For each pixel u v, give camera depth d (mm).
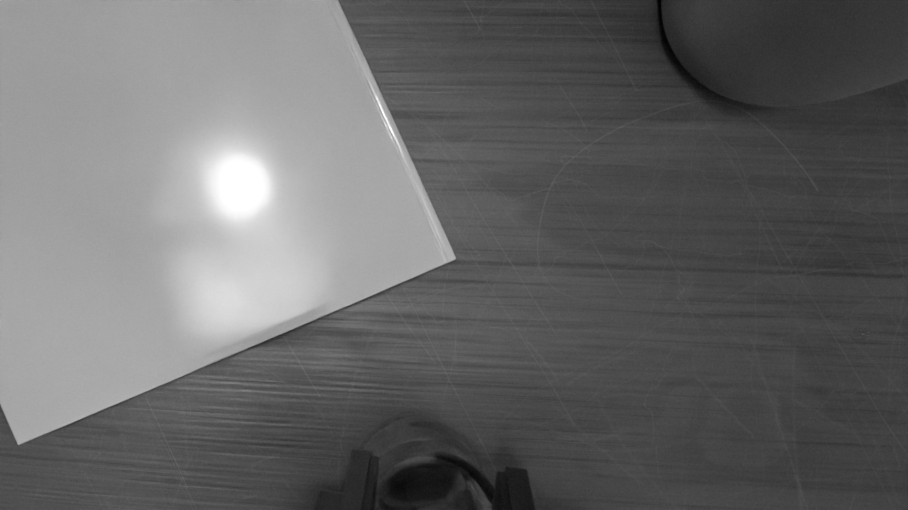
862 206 262
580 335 278
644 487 276
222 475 299
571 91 275
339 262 280
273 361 295
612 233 275
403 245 276
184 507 302
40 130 295
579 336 278
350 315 290
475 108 281
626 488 277
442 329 285
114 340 293
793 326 267
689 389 273
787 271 266
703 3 225
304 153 280
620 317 276
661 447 275
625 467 277
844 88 210
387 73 285
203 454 300
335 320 291
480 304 283
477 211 282
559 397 280
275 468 296
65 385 297
